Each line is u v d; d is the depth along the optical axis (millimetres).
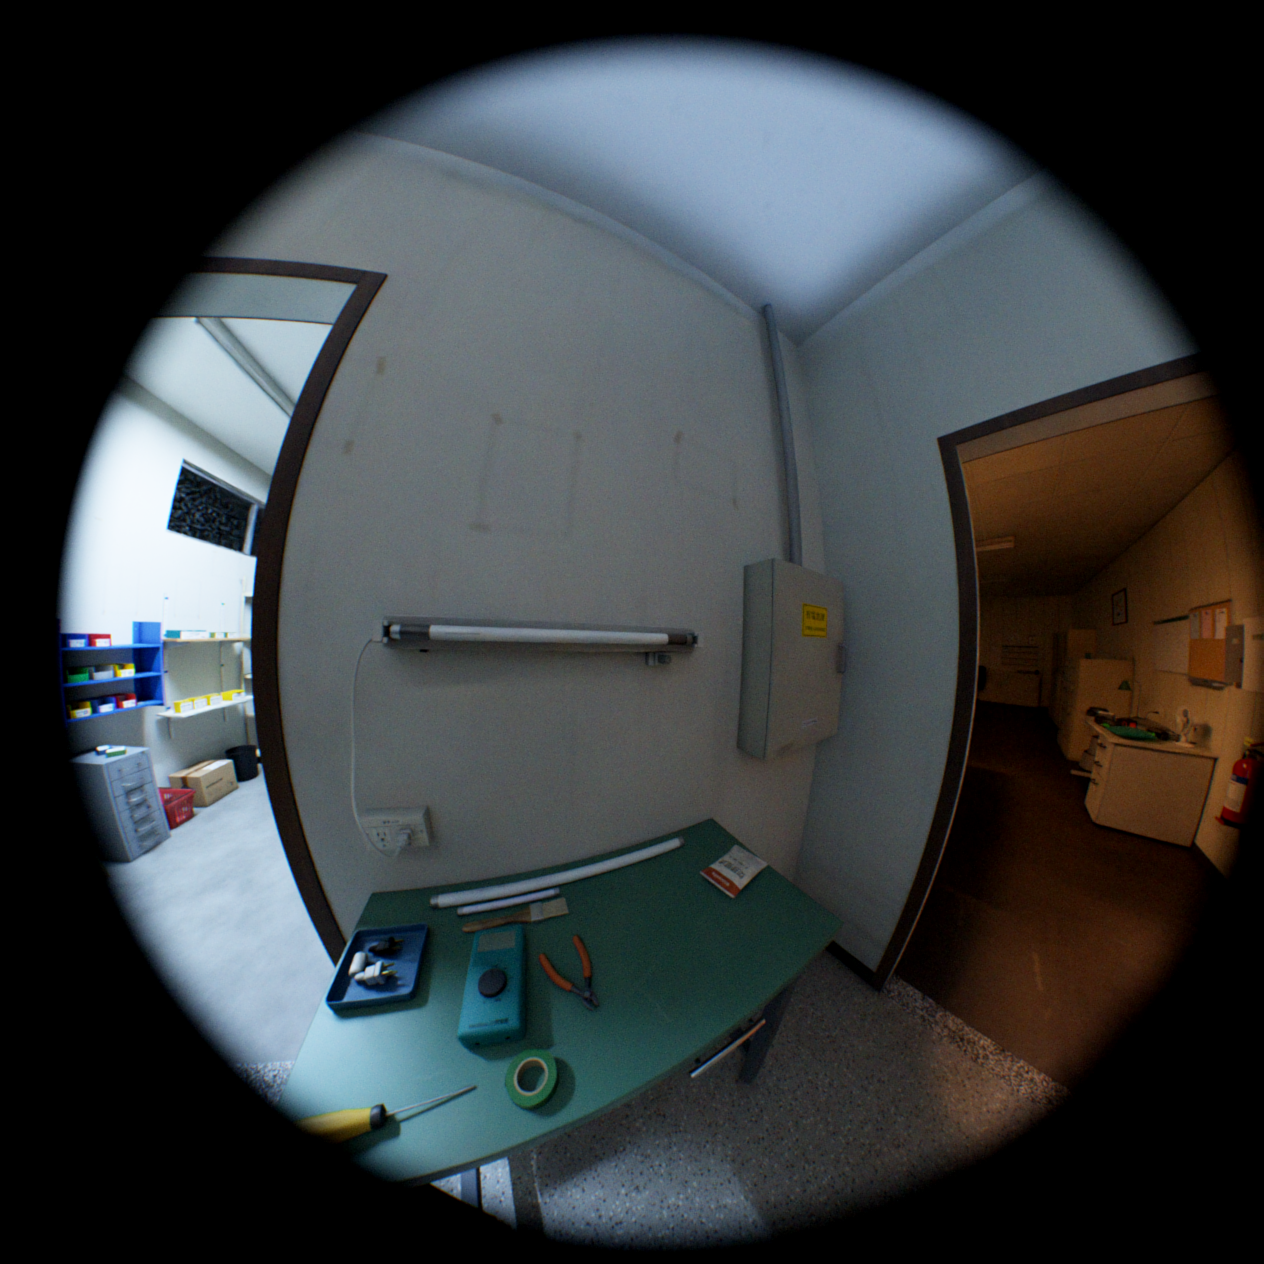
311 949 460
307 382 241
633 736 625
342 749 329
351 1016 133
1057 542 1763
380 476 348
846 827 869
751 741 742
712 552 731
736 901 449
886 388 713
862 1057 387
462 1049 151
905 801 703
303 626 297
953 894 904
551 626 501
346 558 332
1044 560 2256
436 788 414
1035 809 1297
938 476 627
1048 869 797
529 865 496
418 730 403
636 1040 202
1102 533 1318
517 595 495
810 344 952
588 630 514
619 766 608
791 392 958
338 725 328
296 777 279
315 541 300
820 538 1017
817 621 789
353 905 300
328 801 306
